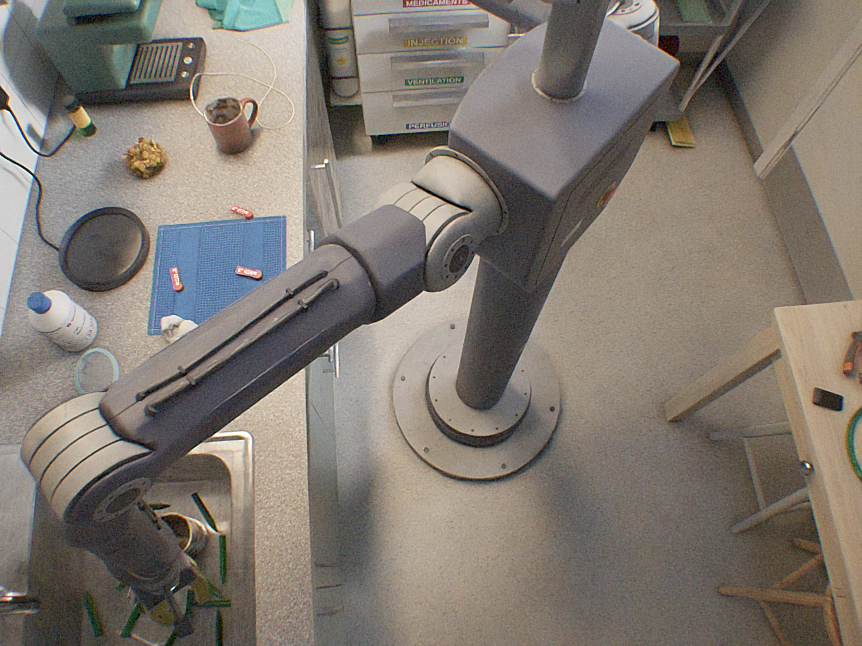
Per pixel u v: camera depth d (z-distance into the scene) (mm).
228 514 1137
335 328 636
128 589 1079
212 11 1425
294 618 915
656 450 1932
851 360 1229
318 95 1662
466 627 1725
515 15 1000
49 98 1306
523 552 1809
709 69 2215
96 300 1122
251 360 581
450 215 699
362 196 2297
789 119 2106
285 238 1173
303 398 1053
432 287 731
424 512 1853
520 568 1791
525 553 1808
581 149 694
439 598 1756
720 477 1897
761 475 1899
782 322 1293
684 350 2067
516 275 855
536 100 722
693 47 2497
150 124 1287
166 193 1216
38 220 1185
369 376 2022
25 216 1195
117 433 514
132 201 1209
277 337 595
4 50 1129
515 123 707
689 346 2073
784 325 1290
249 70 1348
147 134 1276
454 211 706
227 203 1207
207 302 1119
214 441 1019
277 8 1427
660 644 1703
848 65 1776
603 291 2152
